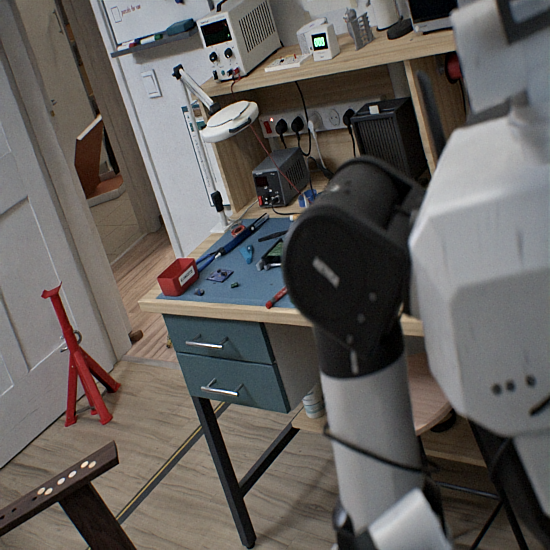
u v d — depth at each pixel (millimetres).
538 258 744
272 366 2608
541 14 717
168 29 3337
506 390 794
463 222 783
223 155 3137
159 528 3514
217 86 2972
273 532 3207
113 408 4464
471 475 3009
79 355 4411
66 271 4617
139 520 3613
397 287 860
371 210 897
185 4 3319
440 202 804
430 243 799
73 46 8388
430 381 2444
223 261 2881
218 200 3069
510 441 829
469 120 917
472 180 811
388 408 921
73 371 4442
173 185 3823
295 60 2762
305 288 888
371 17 2787
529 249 749
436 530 698
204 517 3448
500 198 771
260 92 3217
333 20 2893
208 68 3386
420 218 815
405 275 866
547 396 782
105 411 4384
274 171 3003
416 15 2409
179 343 2898
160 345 4804
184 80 2893
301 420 3279
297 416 3311
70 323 4658
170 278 2882
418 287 829
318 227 867
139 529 3565
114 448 2387
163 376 4508
